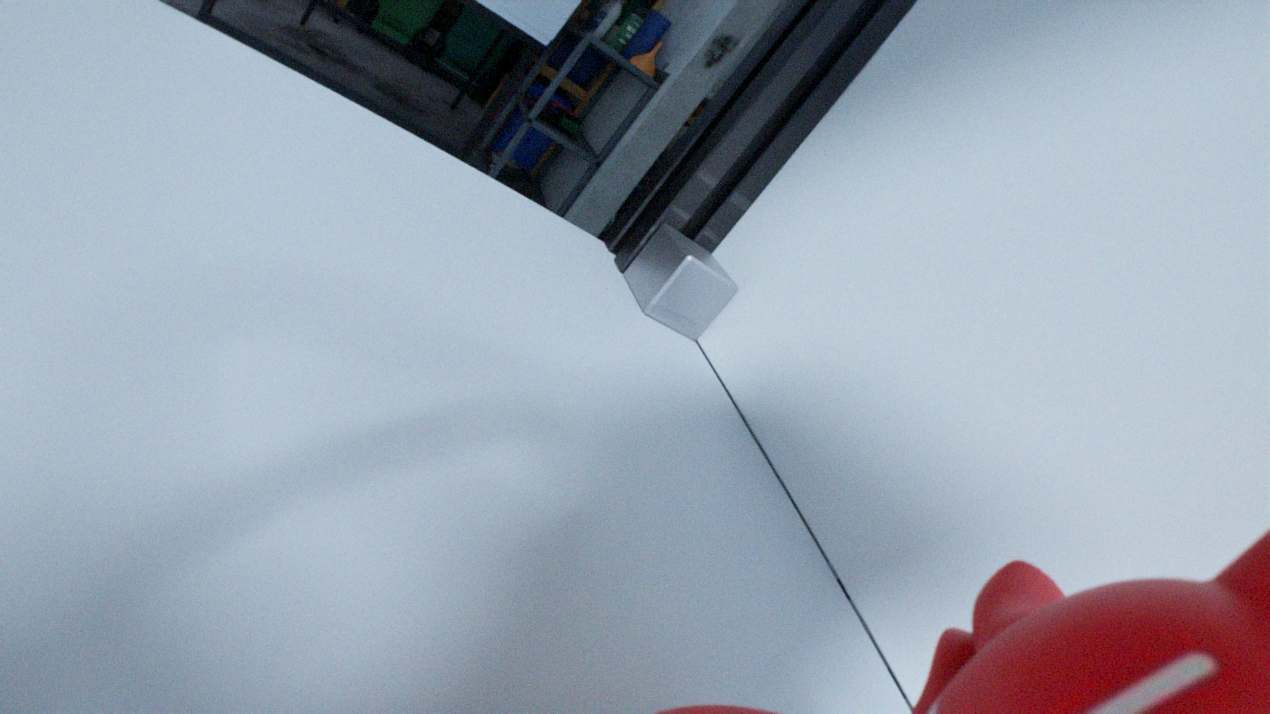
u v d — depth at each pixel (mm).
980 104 209
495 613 94
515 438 140
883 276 223
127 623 52
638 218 322
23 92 100
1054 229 168
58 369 68
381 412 116
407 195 212
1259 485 96
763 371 256
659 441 187
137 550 60
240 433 87
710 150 286
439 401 131
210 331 98
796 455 224
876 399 205
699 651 117
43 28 124
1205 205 126
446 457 118
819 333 239
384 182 208
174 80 158
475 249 214
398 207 199
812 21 258
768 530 184
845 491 200
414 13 4239
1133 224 144
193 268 106
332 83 2014
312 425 100
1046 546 136
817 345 237
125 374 77
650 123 2344
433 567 94
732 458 213
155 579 59
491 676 83
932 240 209
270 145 170
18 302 69
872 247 232
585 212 2502
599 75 3161
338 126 222
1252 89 119
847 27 269
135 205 105
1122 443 129
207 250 113
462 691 77
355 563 84
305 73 1961
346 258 151
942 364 188
